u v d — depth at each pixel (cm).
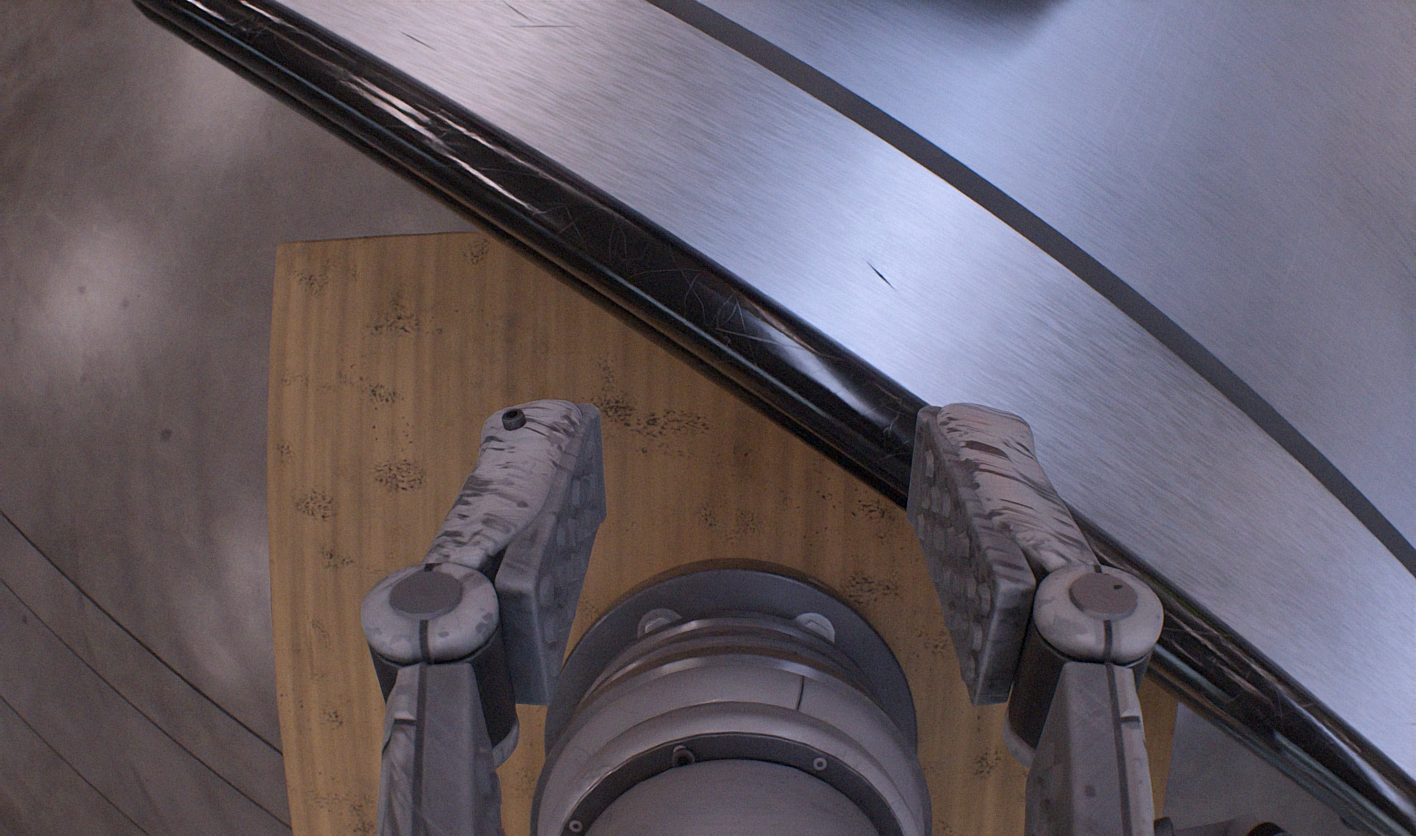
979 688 8.1
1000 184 35.4
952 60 35.6
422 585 7.5
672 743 30.4
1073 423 36.3
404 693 6.5
